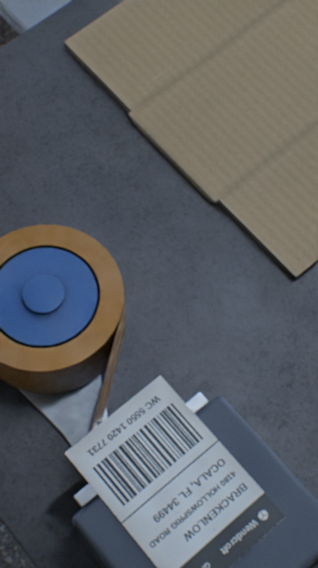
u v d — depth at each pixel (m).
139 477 0.611
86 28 0.829
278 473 0.613
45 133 0.798
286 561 0.592
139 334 0.729
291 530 0.599
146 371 0.718
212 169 0.776
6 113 0.805
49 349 0.667
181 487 0.608
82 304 0.680
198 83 0.808
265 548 0.595
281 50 0.820
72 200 0.774
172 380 0.715
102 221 0.766
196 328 0.731
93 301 0.681
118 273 0.689
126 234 0.762
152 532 0.598
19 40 0.833
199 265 0.751
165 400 0.630
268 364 0.720
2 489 0.685
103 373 0.717
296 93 0.803
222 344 0.726
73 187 0.778
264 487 0.609
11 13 1.657
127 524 0.600
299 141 0.786
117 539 0.597
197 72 0.812
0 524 1.548
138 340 0.727
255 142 0.786
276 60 0.816
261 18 0.833
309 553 0.594
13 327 0.674
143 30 0.828
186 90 0.805
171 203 0.772
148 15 0.834
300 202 0.764
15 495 0.683
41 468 0.690
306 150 0.782
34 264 0.692
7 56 0.827
